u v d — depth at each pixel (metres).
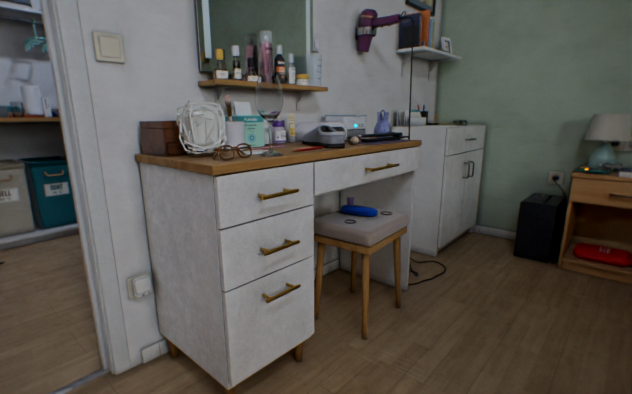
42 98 2.472
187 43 1.260
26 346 1.421
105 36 1.063
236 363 1.032
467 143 2.332
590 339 1.436
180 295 1.152
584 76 2.154
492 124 2.540
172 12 1.205
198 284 1.054
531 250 2.202
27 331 1.521
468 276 2.003
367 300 1.419
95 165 1.105
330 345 1.415
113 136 1.130
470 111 2.624
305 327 1.244
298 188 1.111
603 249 2.053
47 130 3.023
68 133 1.089
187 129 1.026
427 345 1.407
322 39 1.755
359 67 2.006
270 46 1.406
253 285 1.035
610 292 1.810
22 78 2.854
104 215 1.146
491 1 2.408
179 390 1.185
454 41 2.610
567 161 2.284
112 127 1.124
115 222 1.174
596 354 1.347
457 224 2.425
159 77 1.207
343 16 1.842
